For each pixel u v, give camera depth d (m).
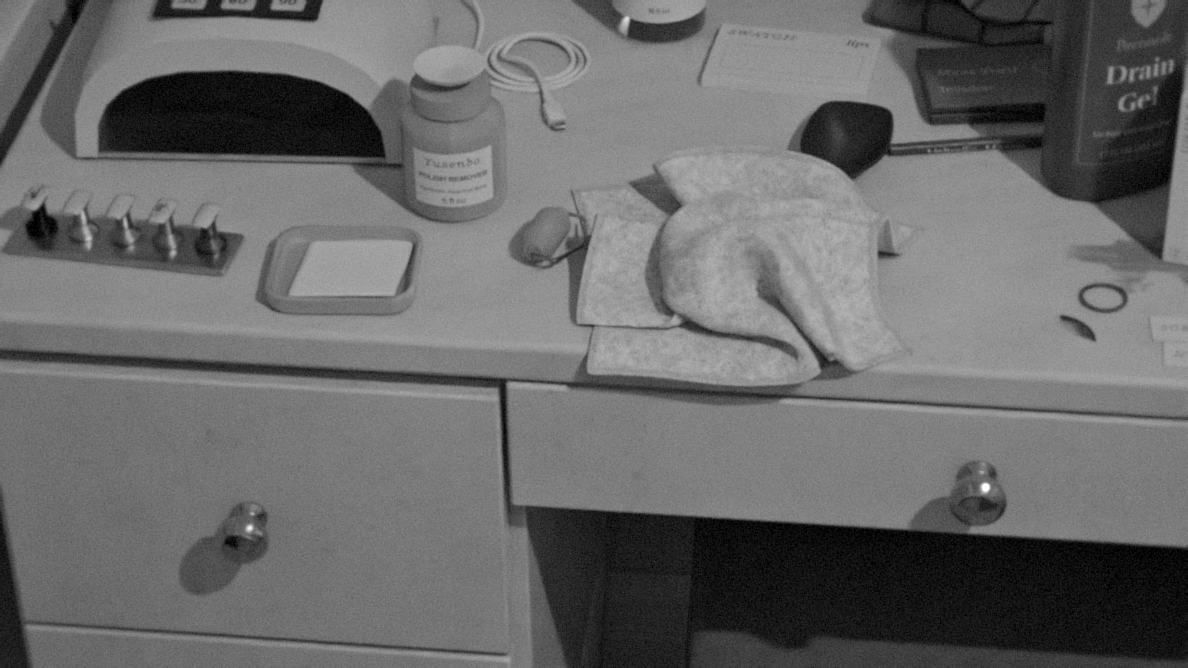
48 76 1.835
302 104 1.787
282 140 1.753
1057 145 1.680
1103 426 1.571
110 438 1.660
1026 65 1.795
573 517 1.938
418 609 1.710
